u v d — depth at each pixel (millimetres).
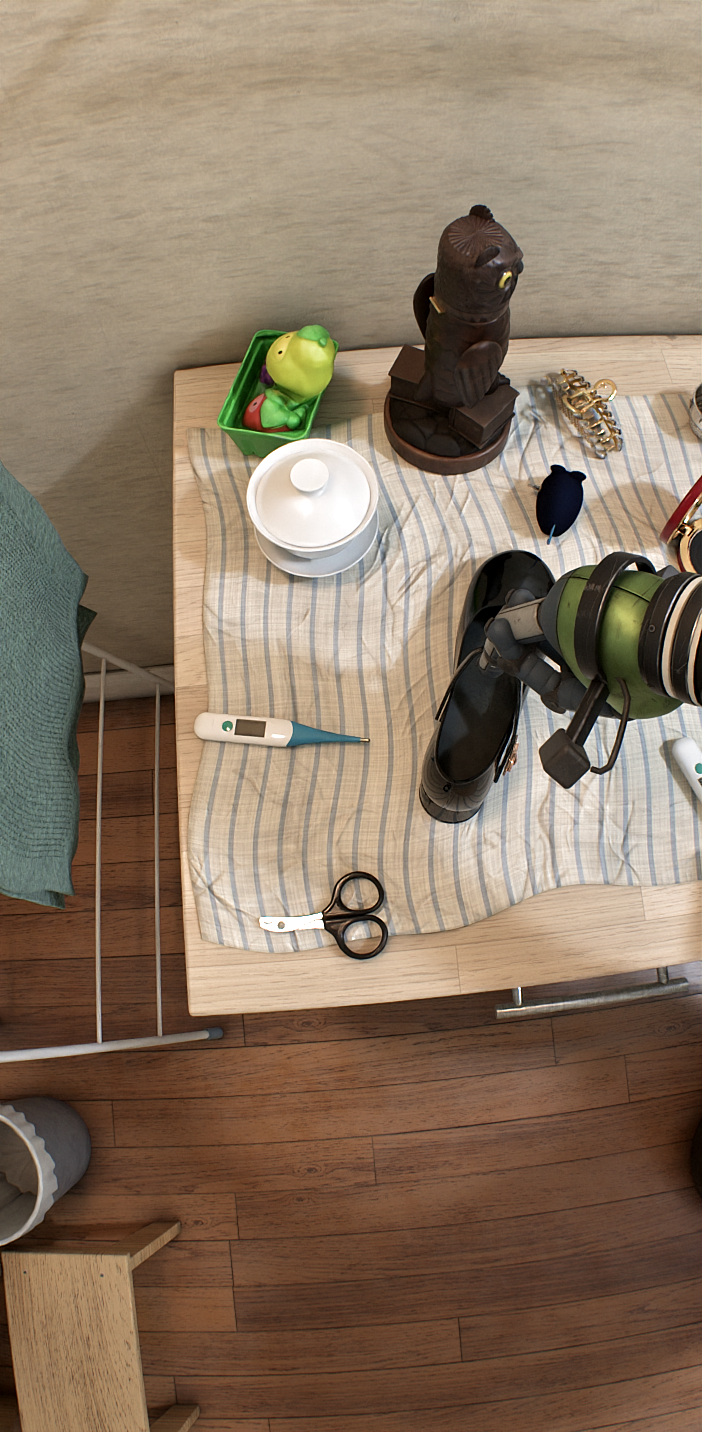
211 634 645
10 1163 1252
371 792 603
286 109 488
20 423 780
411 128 510
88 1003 1372
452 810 558
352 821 597
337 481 596
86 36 417
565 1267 1201
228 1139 1294
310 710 623
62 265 598
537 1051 1317
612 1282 1187
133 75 449
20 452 825
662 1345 1145
